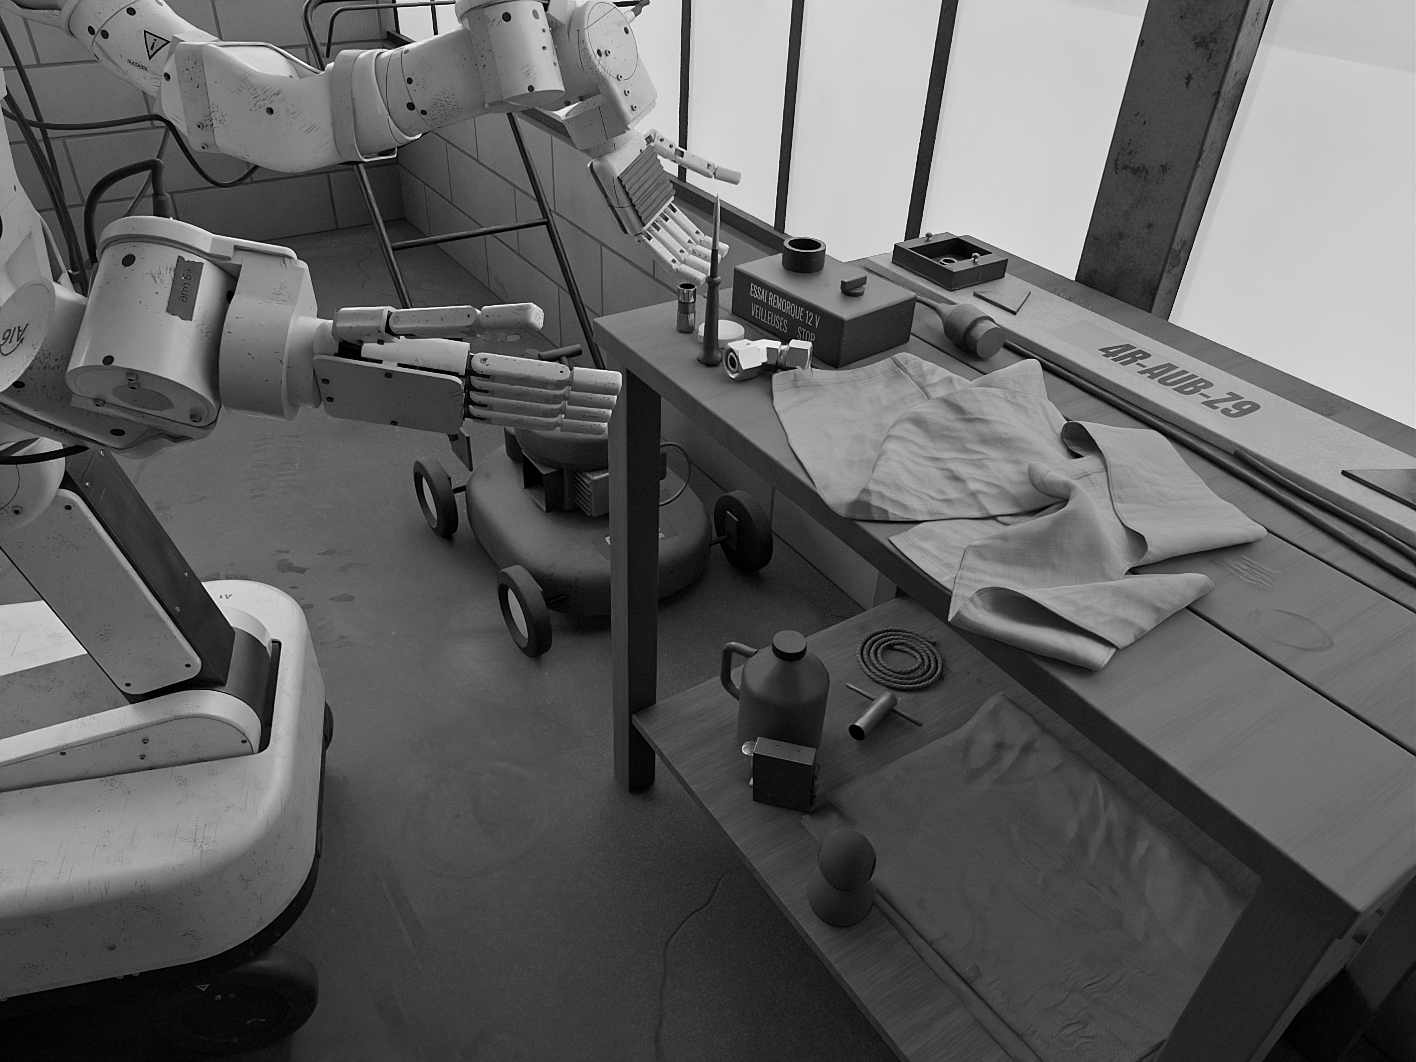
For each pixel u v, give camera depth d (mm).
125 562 1052
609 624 1958
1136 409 1060
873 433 994
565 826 1573
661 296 2323
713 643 1926
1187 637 768
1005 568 819
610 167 1027
